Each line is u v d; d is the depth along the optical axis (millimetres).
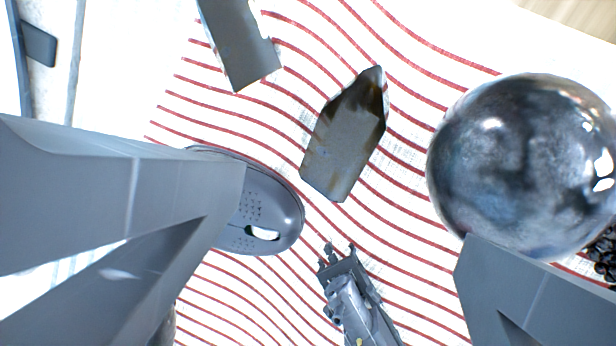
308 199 261
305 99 243
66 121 310
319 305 281
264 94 249
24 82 306
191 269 72
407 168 240
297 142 252
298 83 242
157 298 61
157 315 63
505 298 69
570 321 55
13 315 52
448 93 223
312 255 272
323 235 266
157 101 270
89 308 54
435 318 262
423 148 234
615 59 204
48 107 322
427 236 248
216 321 307
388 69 227
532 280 64
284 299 287
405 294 262
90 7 265
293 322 290
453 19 214
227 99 256
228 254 288
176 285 67
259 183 241
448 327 261
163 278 61
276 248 245
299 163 256
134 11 256
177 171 56
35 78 317
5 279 561
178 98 263
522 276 66
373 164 244
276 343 299
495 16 210
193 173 61
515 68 213
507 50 212
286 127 251
